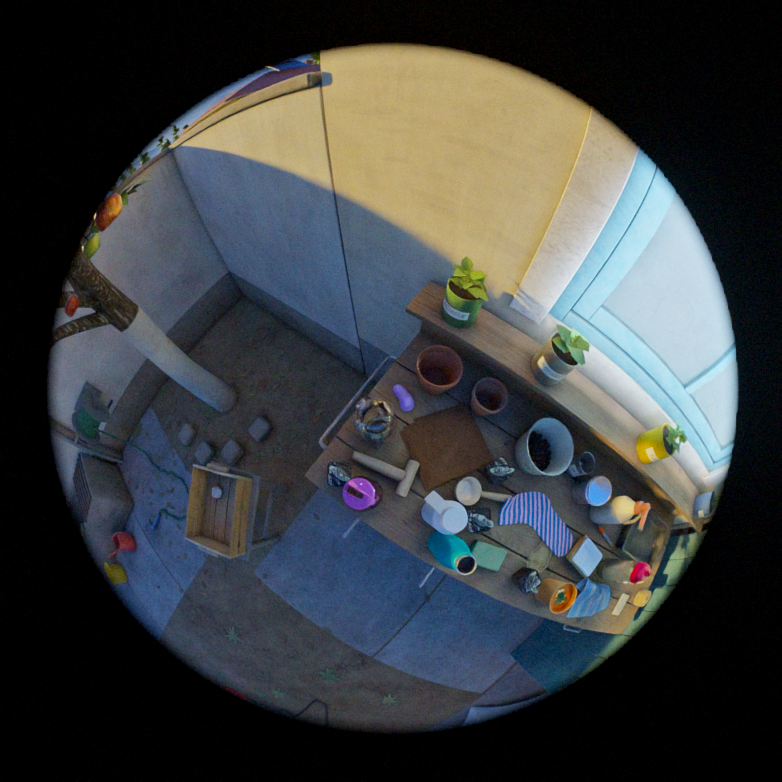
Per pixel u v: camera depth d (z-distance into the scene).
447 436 0.703
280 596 1.085
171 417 1.525
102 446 1.117
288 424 1.534
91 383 0.920
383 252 0.686
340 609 1.077
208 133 0.461
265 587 1.101
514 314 0.583
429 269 0.642
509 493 0.638
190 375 1.130
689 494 0.374
